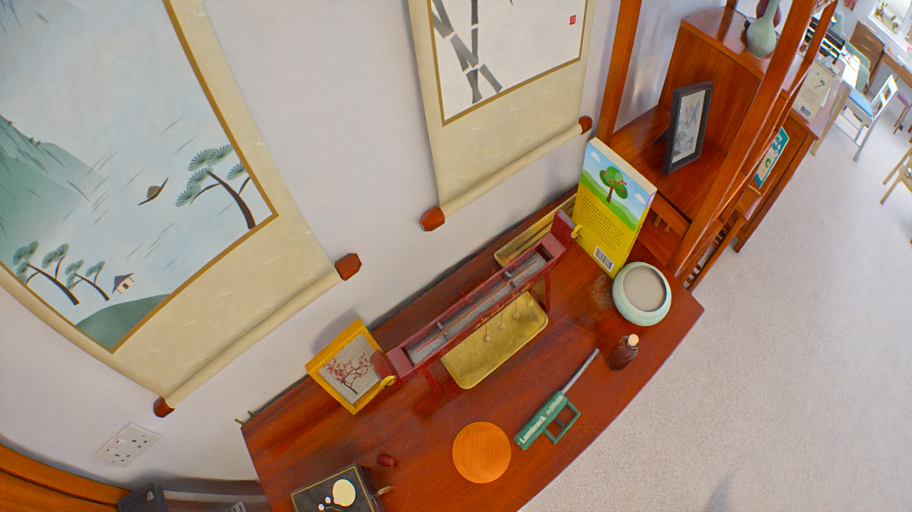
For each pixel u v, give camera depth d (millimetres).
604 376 620
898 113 2805
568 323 676
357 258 521
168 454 490
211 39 221
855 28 2723
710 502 1163
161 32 184
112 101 180
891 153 2386
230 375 510
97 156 190
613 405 592
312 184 422
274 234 399
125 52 168
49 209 165
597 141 584
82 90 151
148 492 409
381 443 571
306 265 466
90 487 311
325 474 538
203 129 264
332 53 333
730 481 1194
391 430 583
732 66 632
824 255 1745
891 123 2752
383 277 638
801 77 588
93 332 257
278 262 428
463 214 677
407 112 451
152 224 271
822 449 1167
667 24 696
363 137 431
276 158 365
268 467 536
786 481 1134
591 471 1297
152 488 414
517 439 555
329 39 320
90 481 319
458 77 437
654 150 781
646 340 650
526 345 658
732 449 1267
